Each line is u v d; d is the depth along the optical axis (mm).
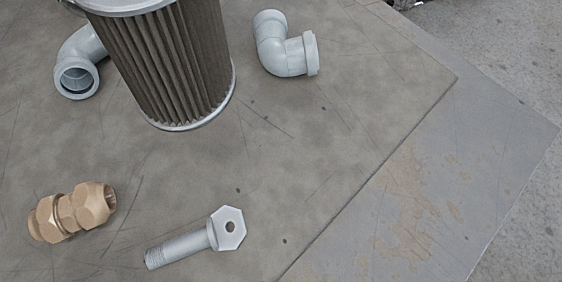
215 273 277
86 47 372
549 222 916
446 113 364
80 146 342
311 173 322
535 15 1351
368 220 305
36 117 363
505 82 1173
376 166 324
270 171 324
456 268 282
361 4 460
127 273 278
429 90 371
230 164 328
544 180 980
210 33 290
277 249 286
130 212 305
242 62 397
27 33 433
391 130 345
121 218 302
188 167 328
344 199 308
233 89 372
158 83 293
